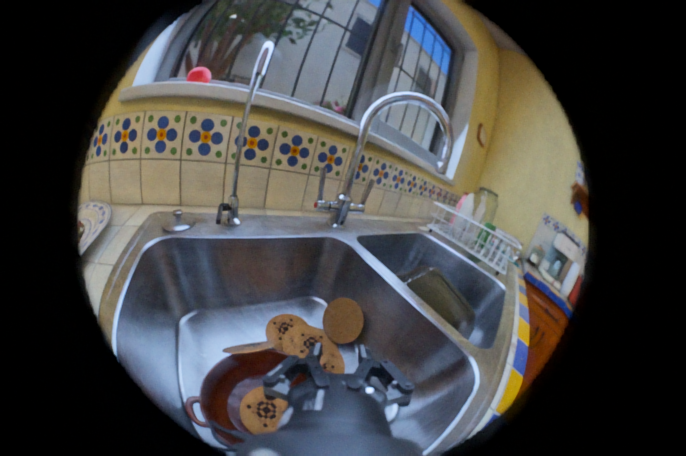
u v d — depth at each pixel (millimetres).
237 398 151
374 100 537
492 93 806
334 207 397
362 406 65
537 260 670
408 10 352
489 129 977
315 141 403
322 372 123
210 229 260
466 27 393
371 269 310
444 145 290
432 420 93
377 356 266
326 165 449
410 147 736
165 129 216
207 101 247
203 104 245
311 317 363
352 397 72
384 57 464
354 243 371
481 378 104
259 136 332
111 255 109
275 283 352
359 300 326
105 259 96
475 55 559
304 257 366
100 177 140
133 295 108
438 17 403
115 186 181
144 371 62
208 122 262
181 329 216
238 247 279
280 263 339
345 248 374
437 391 148
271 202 419
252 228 309
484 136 906
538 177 729
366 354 172
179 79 241
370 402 71
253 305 341
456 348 161
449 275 509
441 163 299
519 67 524
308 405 66
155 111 184
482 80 666
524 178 843
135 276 122
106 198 169
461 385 121
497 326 200
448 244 575
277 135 351
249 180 366
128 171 195
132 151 185
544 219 698
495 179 1072
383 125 607
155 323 141
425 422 98
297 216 421
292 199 445
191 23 141
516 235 921
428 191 774
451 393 123
